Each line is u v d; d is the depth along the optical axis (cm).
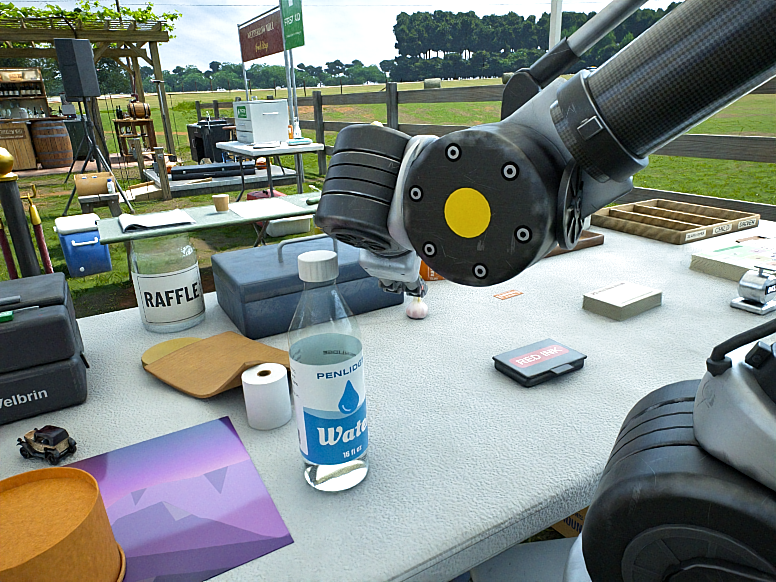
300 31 481.6
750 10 23.8
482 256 32.5
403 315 88.9
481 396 64.1
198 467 53.6
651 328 80.0
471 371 70.0
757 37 24.1
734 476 28.0
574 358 68.4
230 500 48.9
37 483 42.4
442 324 84.7
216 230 493.9
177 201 652.4
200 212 354.8
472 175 31.2
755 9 23.7
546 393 64.1
